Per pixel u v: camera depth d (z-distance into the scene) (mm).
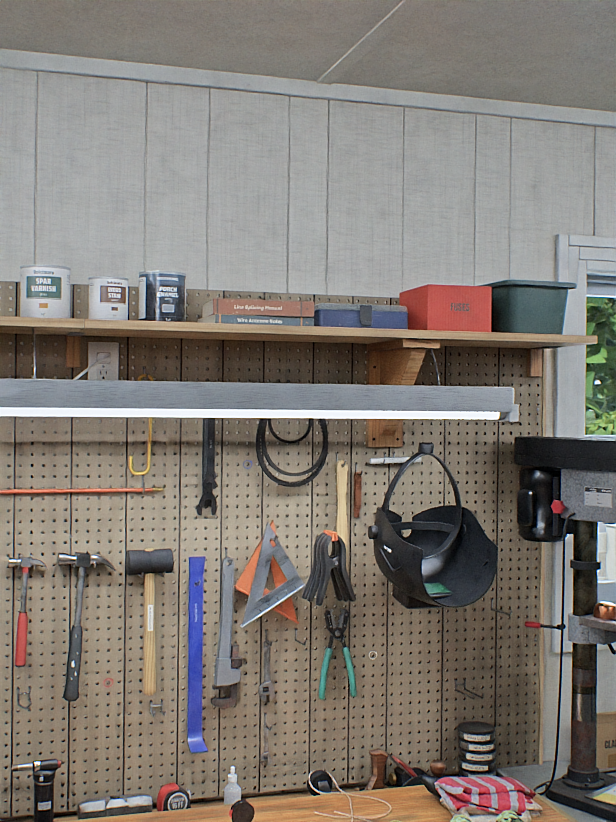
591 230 2914
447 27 2280
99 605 2505
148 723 2539
